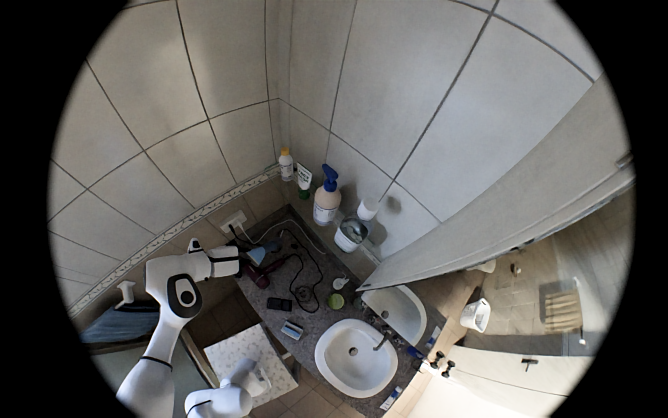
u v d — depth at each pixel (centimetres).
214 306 114.3
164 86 17.9
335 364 66.1
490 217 12.6
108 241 20.5
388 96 21.7
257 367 50.1
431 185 25.1
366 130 28.9
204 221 54.0
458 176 20.6
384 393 51.2
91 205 13.8
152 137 22.3
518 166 12.3
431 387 95.4
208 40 18.1
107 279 21.7
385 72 19.5
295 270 84.1
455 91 14.6
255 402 39.4
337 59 23.1
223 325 108.0
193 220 48.7
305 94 34.8
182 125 27.3
